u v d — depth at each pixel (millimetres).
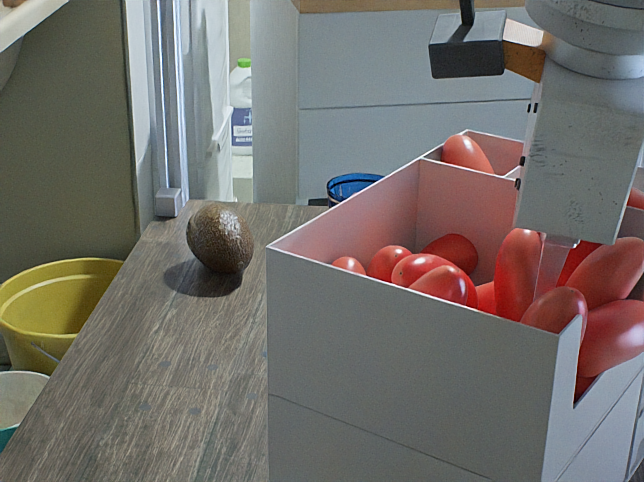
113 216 2205
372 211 806
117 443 887
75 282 2201
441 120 1753
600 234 609
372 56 1686
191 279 1162
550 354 602
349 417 708
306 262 682
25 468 855
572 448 677
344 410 709
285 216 1320
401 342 660
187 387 966
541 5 575
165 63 1270
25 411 1951
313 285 685
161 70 1268
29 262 2264
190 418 921
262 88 2136
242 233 1147
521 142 889
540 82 611
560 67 595
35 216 2217
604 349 675
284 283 699
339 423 715
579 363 679
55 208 2206
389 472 705
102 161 2155
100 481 841
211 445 886
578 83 582
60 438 893
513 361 618
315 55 1668
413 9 1652
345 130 1730
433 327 642
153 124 2269
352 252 795
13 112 2123
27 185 2189
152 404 940
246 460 868
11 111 2123
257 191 2344
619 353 679
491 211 830
